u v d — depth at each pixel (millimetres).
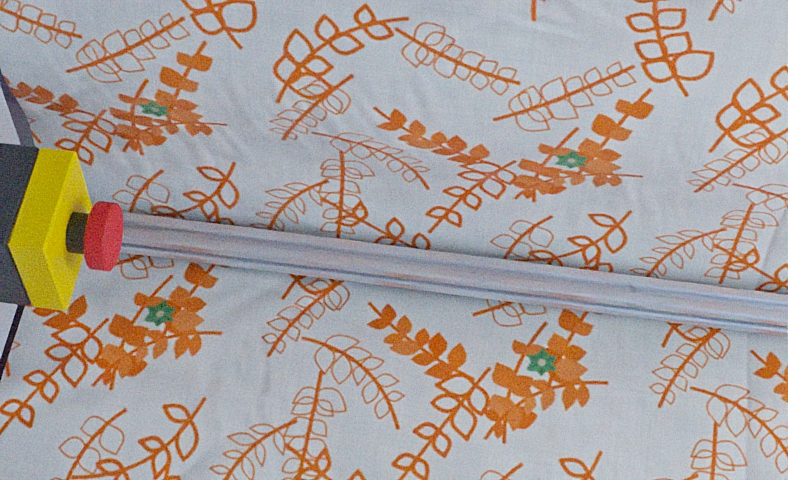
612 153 854
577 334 961
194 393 934
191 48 836
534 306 973
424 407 929
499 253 962
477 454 915
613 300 937
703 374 943
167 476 912
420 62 823
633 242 938
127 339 954
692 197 889
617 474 908
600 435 920
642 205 908
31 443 922
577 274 945
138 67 851
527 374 941
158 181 955
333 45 823
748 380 941
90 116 910
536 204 924
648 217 918
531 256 960
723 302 940
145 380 938
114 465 916
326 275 962
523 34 800
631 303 937
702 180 866
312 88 845
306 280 983
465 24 800
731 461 912
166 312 966
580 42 799
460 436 920
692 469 910
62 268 855
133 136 926
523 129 847
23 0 828
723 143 835
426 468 911
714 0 758
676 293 943
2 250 826
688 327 965
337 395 933
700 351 955
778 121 820
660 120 829
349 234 968
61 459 918
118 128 920
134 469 914
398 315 969
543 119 840
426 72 827
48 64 859
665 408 929
